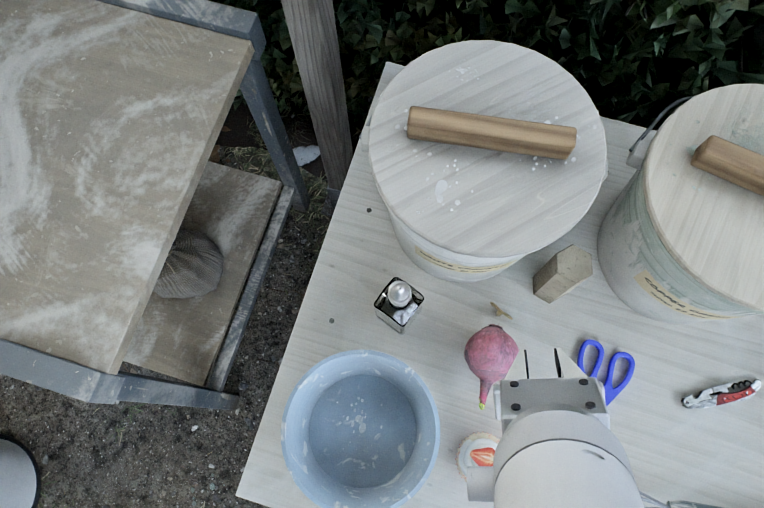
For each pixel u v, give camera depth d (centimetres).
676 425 80.0
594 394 36.4
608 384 80.7
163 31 92.8
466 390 81.6
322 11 89.2
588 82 133.8
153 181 85.3
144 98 89.3
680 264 61.9
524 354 46.8
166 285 130.5
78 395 74.7
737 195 63.2
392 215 72.0
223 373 138.4
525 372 43.5
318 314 84.8
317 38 93.5
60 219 83.6
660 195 63.3
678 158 64.6
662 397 81.1
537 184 63.8
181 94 89.5
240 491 77.9
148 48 91.9
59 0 94.7
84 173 85.7
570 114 66.2
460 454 75.2
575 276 72.9
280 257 166.4
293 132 177.9
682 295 68.5
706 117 66.0
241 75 92.3
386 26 118.2
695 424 80.1
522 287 85.8
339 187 154.0
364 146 68.8
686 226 62.3
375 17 122.4
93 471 150.1
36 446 152.0
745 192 63.3
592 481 27.1
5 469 138.0
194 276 130.2
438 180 64.0
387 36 120.2
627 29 106.0
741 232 62.0
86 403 155.0
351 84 142.5
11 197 84.7
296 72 146.7
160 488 148.8
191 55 91.5
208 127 87.8
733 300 60.3
